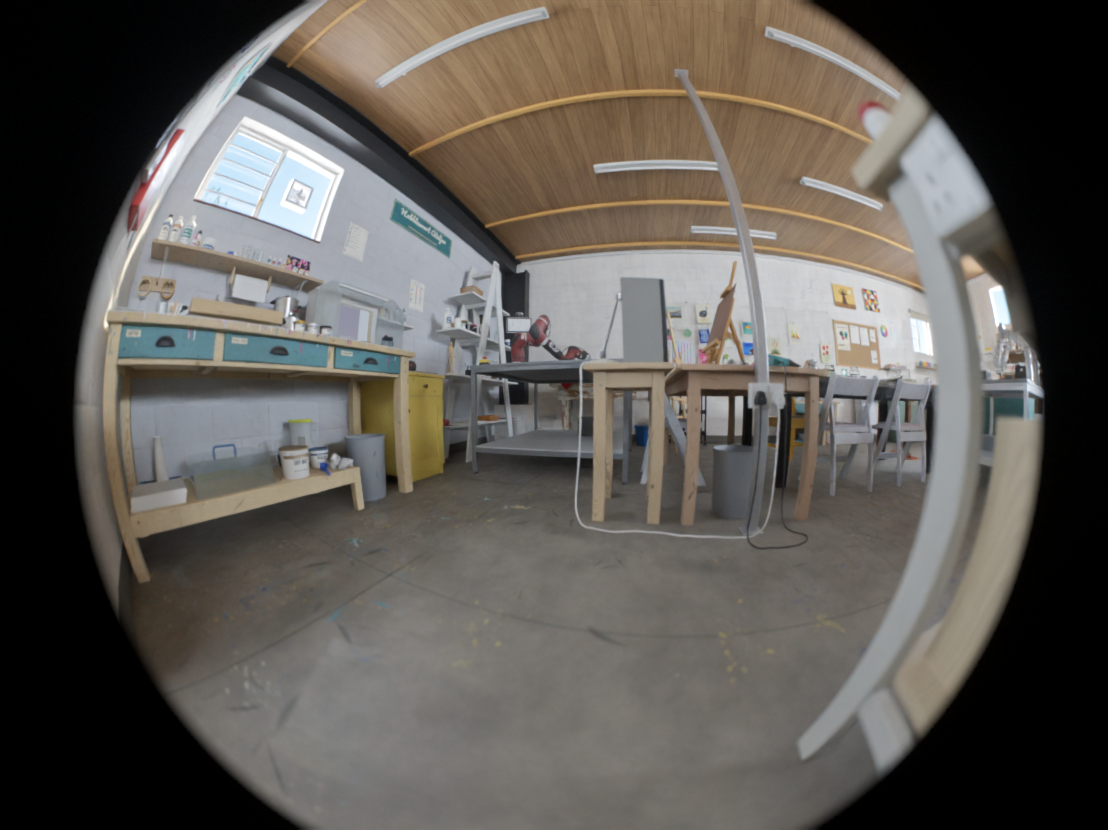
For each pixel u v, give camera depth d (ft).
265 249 3.228
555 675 1.523
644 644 1.786
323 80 1.860
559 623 2.112
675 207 8.995
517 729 1.044
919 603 0.307
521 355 9.346
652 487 4.174
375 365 4.731
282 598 1.643
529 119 5.163
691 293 12.432
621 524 4.263
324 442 5.330
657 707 1.159
